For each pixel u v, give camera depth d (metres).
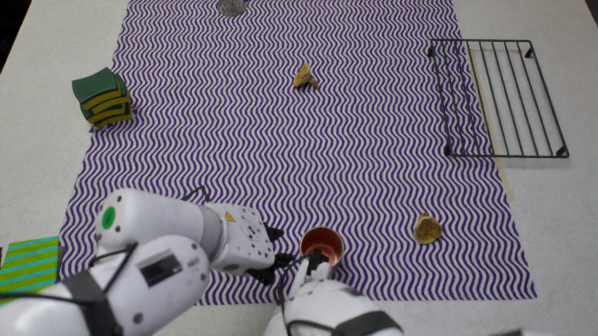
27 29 1.122
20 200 0.881
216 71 1.048
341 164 0.919
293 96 1.009
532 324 0.760
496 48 1.083
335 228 0.848
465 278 0.799
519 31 1.112
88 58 1.072
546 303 0.777
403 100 1.002
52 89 1.024
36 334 0.310
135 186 0.895
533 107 0.992
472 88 1.019
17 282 0.795
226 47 1.087
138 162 0.923
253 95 1.011
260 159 0.926
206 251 0.527
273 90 1.018
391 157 0.927
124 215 0.443
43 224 0.856
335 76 1.039
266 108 0.993
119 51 1.081
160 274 0.374
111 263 0.354
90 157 0.930
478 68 1.051
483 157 0.926
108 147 0.942
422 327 0.758
